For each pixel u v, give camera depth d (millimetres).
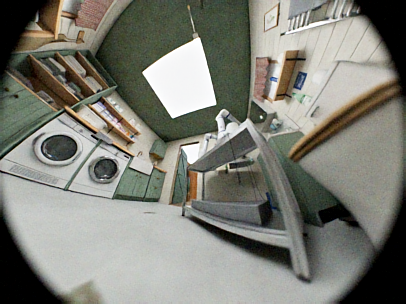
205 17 515
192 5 389
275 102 811
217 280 96
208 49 892
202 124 2351
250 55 879
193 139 2669
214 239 343
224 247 259
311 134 121
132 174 1212
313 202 230
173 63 1088
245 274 100
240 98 1605
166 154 2673
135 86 1334
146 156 2149
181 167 2634
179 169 2445
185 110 1991
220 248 254
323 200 201
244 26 551
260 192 1134
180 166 2554
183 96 1670
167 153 2688
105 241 142
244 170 1505
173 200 1777
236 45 795
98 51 579
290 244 100
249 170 1463
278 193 210
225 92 1531
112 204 585
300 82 384
